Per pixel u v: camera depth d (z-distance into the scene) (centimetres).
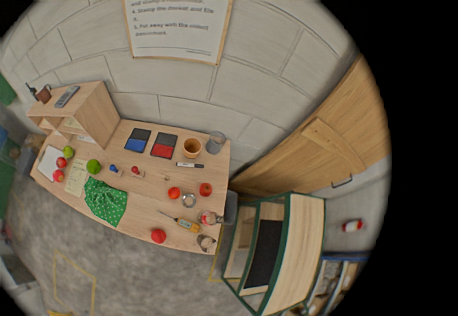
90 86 43.9
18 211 110.4
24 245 85.5
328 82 17.0
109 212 51.4
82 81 48.2
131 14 19.4
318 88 22.1
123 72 43.5
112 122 65.1
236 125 58.9
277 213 83.8
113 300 84.4
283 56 21.3
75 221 125.2
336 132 26.1
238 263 99.2
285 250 42.6
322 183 67.7
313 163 52.0
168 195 53.1
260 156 76.6
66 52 29.5
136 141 64.8
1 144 73.1
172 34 26.2
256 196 144.8
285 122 44.7
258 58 26.4
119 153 63.5
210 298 92.2
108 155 63.0
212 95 47.1
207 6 15.7
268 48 21.7
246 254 102.8
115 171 55.8
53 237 109.5
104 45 30.5
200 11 17.6
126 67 41.0
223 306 84.5
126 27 23.8
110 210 51.8
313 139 36.3
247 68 31.3
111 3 14.4
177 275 107.6
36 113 40.3
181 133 68.8
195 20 20.7
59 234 113.6
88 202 52.6
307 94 27.5
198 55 31.8
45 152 62.8
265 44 21.0
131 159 62.3
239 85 38.8
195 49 30.0
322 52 10.5
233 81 38.1
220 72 36.5
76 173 58.1
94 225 126.3
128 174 59.2
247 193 146.6
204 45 28.0
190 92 48.6
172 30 24.9
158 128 69.9
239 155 83.4
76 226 122.6
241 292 57.6
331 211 96.5
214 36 24.3
